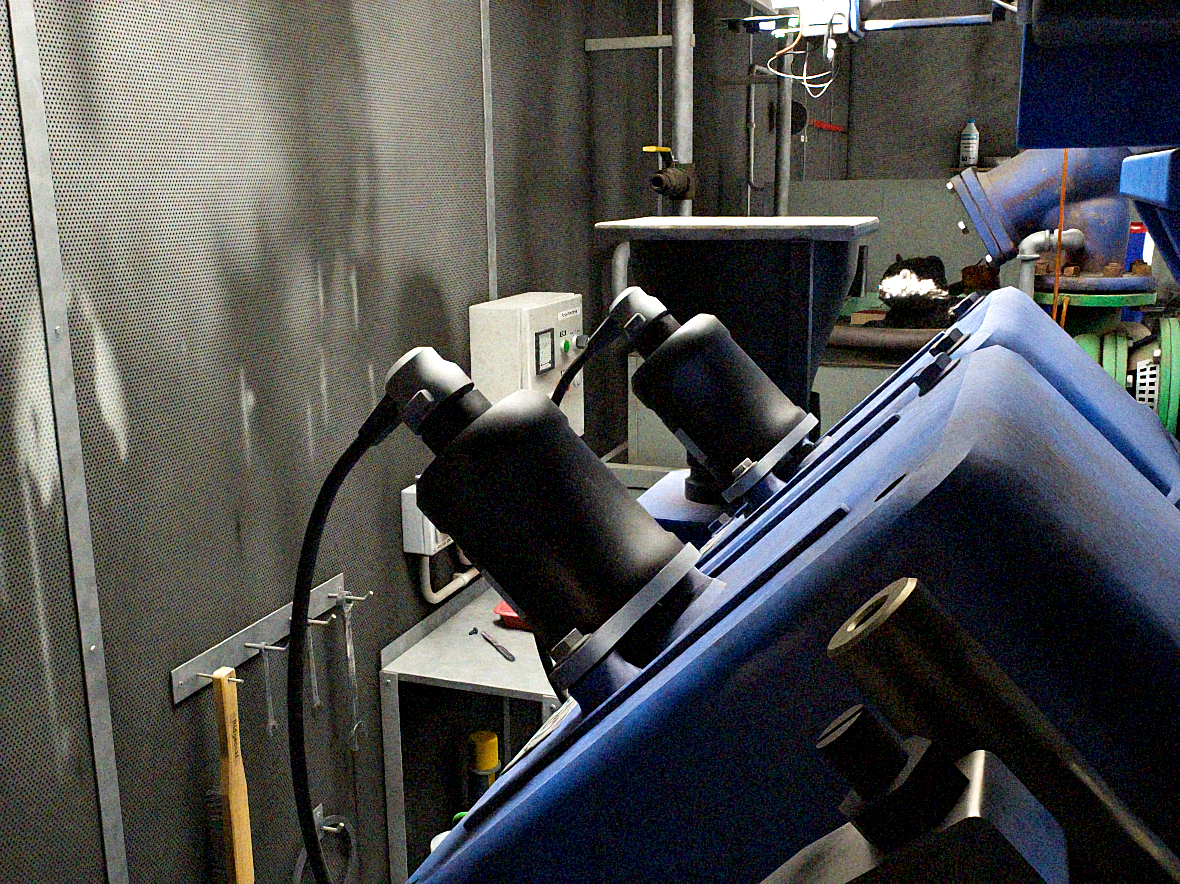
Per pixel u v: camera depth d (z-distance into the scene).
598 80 2.496
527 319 1.950
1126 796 0.246
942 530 0.250
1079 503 0.281
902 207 3.628
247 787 1.483
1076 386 0.466
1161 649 0.246
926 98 5.657
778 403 0.586
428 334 1.857
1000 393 0.329
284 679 1.545
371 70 1.649
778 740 0.272
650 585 0.365
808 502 0.409
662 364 0.583
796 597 0.268
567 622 0.371
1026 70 0.665
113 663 1.245
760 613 0.276
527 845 0.305
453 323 1.935
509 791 0.347
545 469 0.373
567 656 0.347
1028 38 0.661
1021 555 0.247
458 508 0.375
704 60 3.267
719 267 0.726
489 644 1.861
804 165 4.761
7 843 1.127
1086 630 0.245
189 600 1.355
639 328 0.599
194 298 1.329
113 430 1.223
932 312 2.475
